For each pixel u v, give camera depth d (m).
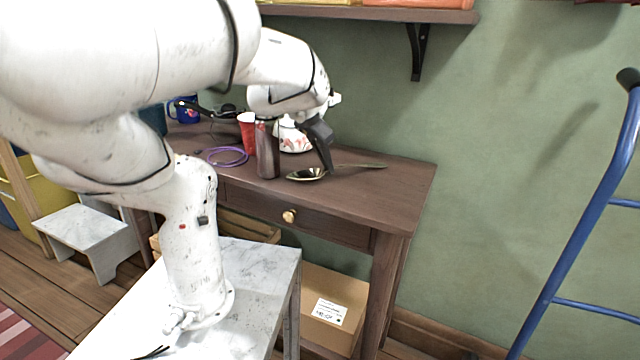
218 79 0.276
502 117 0.795
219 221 1.400
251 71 0.390
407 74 0.854
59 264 1.567
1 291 1.408
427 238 1.036
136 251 1.580
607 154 0.731
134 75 0.209
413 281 1.134
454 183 0.920
